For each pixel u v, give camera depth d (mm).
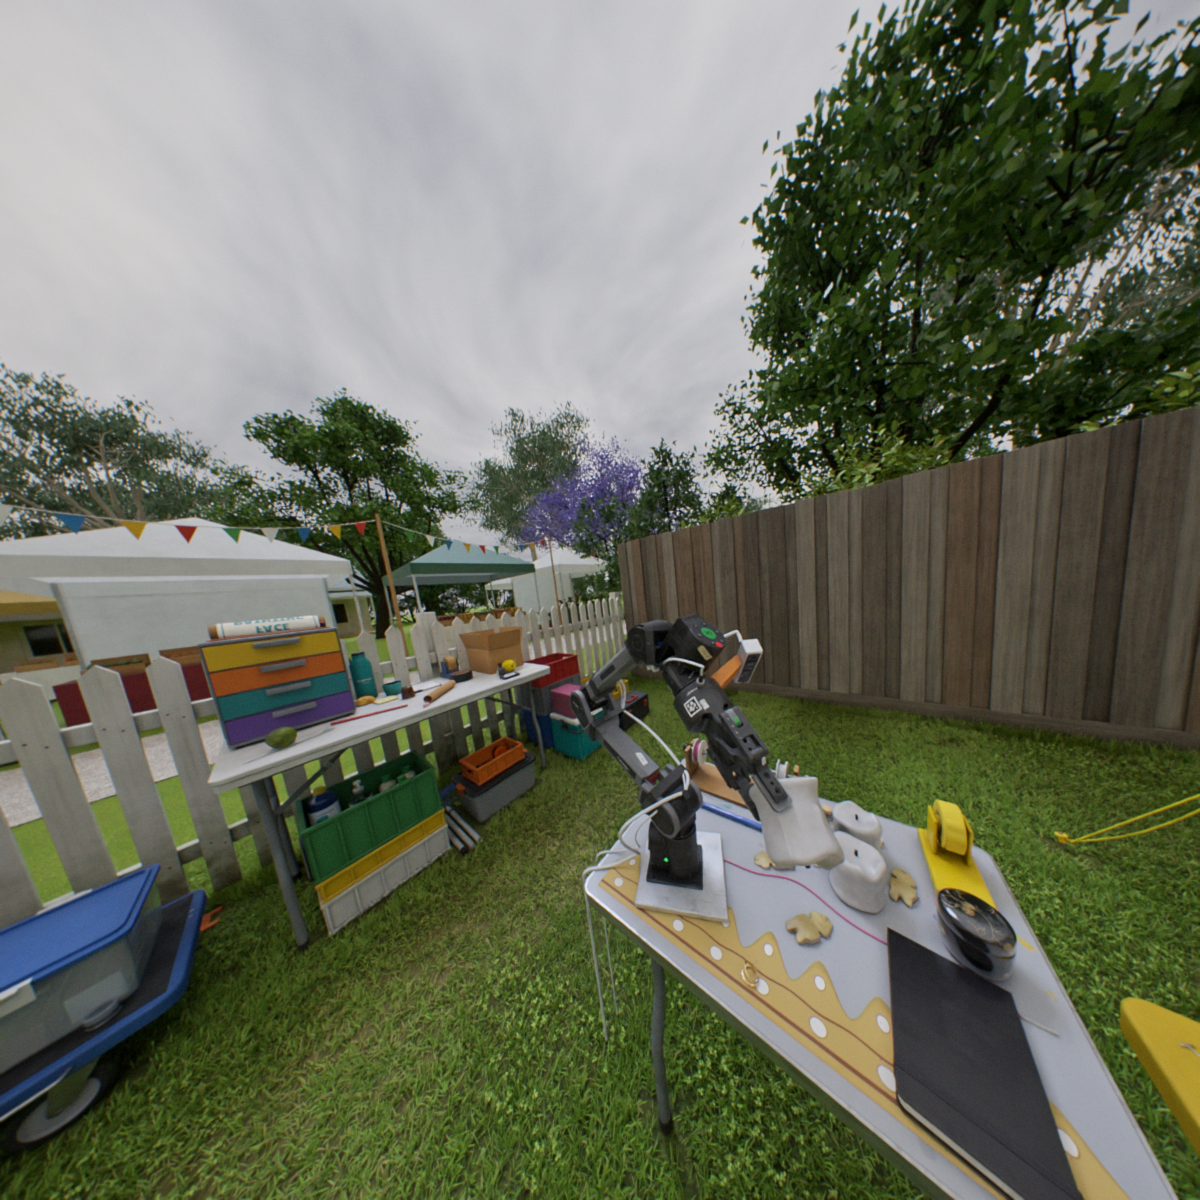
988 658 1742
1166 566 1350
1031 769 1411
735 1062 650
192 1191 559
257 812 1250
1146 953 757
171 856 1088
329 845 999
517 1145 583
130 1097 685
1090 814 1165
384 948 944
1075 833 1091
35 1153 631
